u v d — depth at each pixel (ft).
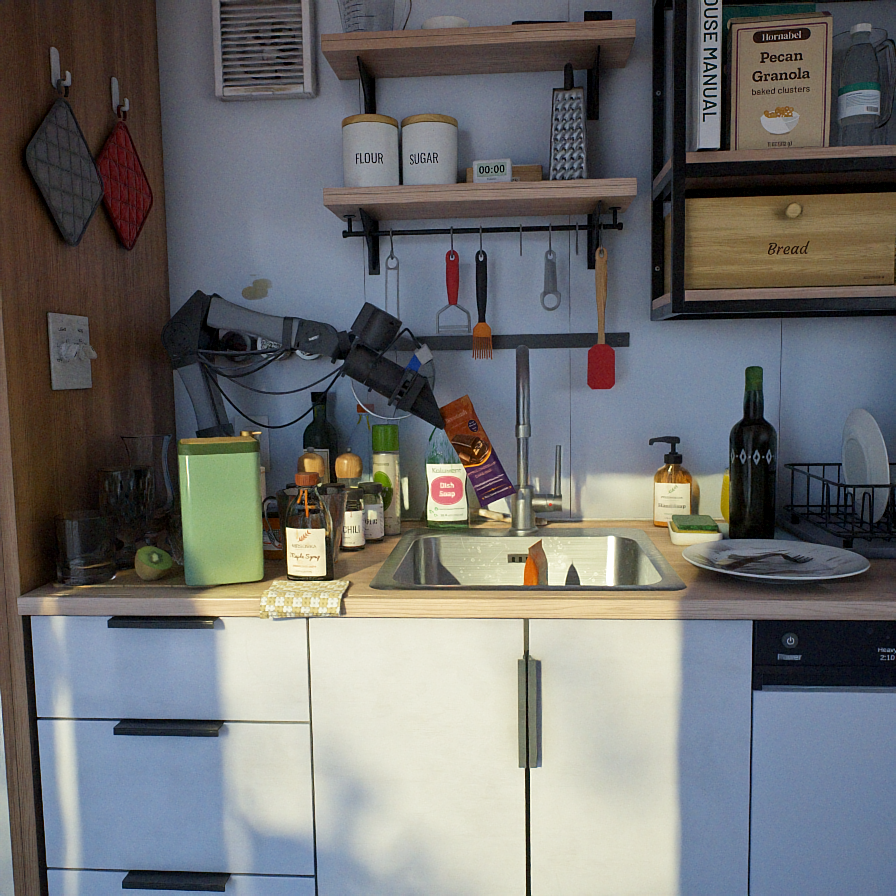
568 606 3.738
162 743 3.994
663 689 3.788
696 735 3.797
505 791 3.889
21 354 4.002
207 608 3.865
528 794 5.863
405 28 5.439
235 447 4.000
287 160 5.575
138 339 5.242
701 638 3.754
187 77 5.573
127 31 5.130
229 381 5.745
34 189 4.122
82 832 4.068
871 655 3.704
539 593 3.847
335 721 3.919
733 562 4.027
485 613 3.770
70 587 4.096
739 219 4.775
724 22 4.993
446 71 5.366
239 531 4.041
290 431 5.746
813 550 4.374
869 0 5.200
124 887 4.000
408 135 5.165
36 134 4.062
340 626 3.874
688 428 5.544
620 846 3.873
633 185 4.870
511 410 5.620
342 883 3.992
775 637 3.729
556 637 3.803
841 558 4.194
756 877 3.838
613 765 3.839
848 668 3.717
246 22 5.383
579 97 5.398
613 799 3.854
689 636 3.757
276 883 4.018
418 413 5.056
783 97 4.733
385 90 5.485
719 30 4.489
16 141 3.977
